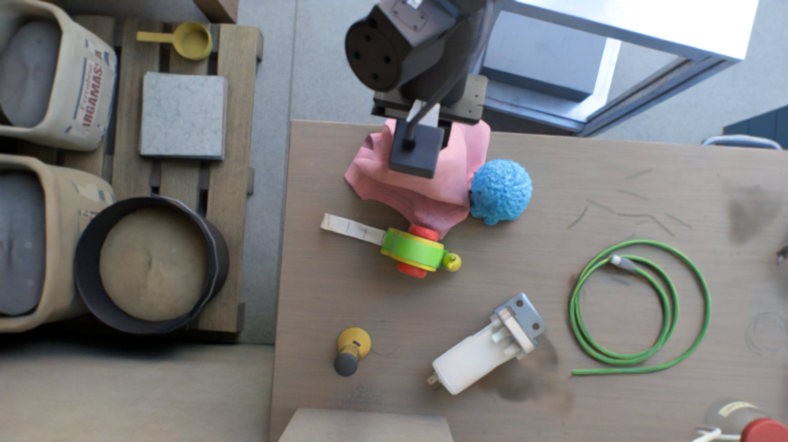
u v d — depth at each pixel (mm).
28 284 1377
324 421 835
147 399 1130
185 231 1496
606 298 903
